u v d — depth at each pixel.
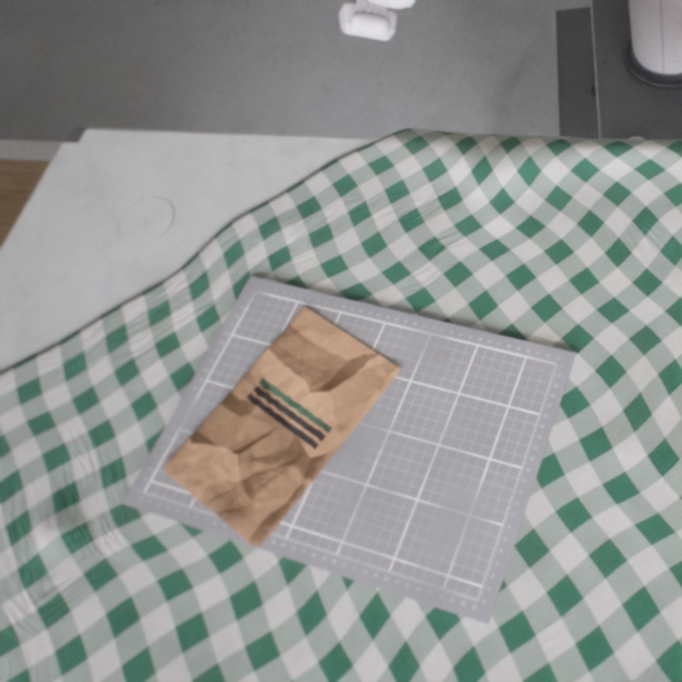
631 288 0.754
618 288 0.756
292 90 1.975
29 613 0.657
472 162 0.840
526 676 0.595
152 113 1.986
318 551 0.656
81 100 2.037
